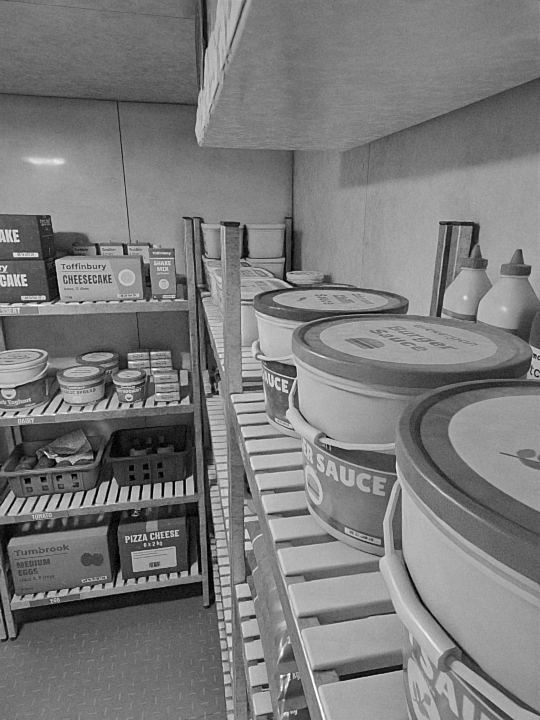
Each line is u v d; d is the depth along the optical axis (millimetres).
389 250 1201
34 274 1656
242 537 940
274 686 722
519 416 290
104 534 2014
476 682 203
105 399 1920
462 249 847
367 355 412
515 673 198
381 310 597
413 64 537
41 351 1909
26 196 1955
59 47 1317
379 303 657
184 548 2117
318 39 460
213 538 2377
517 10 400
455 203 909
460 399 316
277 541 465
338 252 1584
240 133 989
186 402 1892
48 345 2148
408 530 259
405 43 472
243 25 430
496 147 788
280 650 639
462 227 834
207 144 1147
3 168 1911
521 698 200
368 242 1330
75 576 2044
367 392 382
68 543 1992
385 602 393
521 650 193
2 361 1780
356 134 997
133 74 1555
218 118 836
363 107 748
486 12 403
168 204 2069
